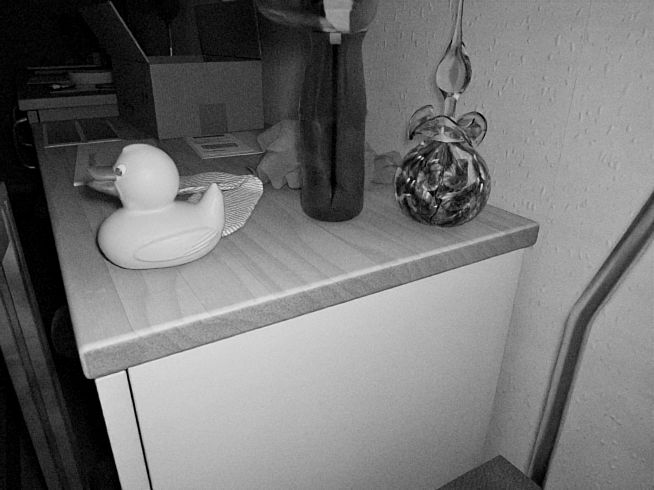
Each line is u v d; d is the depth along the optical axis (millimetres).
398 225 440
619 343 410
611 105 375
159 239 333
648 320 385
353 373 397
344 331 373
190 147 729
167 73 746
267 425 368
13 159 3097
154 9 1389
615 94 371
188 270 356
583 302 330
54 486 621
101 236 338
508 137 465
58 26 2785
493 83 467
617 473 436
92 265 362
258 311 320
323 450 413
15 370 542
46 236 2512
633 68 356
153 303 312
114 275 348
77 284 335
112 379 292
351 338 380
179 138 790
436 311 423
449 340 449
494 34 454
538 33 415
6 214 485
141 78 781
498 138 475
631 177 374
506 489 384
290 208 481
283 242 404
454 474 551
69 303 315
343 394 400
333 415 403
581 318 333
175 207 349
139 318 296
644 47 346
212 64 779
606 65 372
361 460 447
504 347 505
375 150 653
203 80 780
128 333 282
